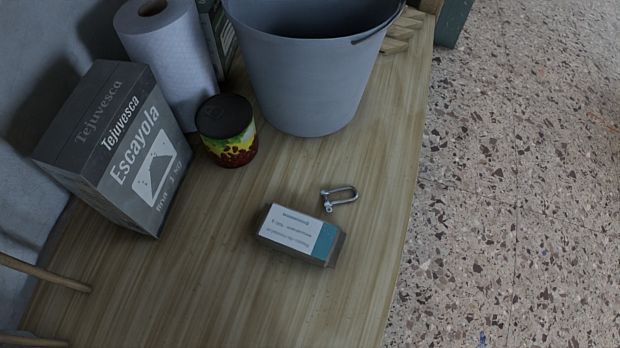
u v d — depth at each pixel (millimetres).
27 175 413
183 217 500
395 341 561
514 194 710
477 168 744
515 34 1026
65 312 415
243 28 368
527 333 552
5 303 392
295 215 467
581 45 1037
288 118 524
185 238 483
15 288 413
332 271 462
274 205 474
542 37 1034
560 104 862
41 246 466
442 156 760
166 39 398
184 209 506
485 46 976
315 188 526
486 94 866
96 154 308
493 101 853
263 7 519
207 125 478
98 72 358
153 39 388
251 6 495
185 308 431
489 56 951
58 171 305
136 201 402
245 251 475
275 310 434
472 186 720
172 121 454
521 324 562
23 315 404
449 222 678
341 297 443
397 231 491
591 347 519
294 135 572
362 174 539
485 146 776
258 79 469
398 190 525
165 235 484
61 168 291
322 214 505
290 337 416
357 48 386
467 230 668
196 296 441
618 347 508
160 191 461
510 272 618
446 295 601
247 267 464
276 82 444
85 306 423
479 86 880
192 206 509
